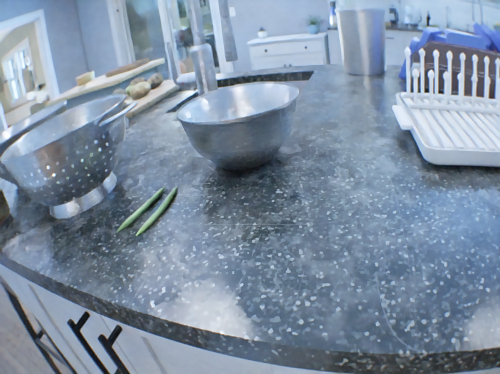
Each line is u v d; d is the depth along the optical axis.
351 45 0.852
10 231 0.441
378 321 0.219
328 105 0.664
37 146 0.501
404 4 2.942
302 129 0.566
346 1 3.175
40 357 1.246
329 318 0.233
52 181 0.373
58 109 0.615
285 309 0.249
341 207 0.351
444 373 0.188
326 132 0.538
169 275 0.304
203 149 0.430
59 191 0.393
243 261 0.306
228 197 0.410
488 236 0.256
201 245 0.337
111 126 0.425
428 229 0.290
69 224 0.423
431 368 0.189
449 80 0.502
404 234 0.293
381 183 0.377
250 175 0.450
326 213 0.347
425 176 0.372
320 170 0.430
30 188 0.372
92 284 0.305
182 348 0.347
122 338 0.400
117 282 0.304
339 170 0.421
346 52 0.883
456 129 0.402
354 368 0.212
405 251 0.273
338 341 0.213
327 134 0.530
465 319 0.193
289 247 0.312
